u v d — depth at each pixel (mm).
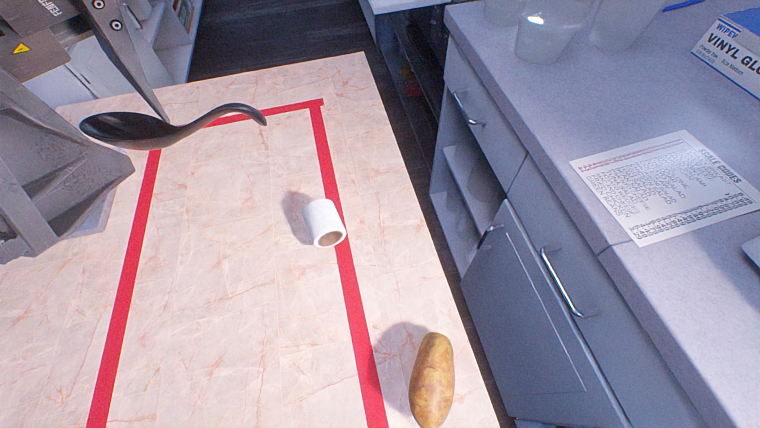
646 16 673
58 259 517
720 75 559
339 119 667
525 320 690
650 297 359
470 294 1046
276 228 528
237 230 530
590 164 464
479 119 681
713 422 313
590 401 524
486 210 990
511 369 830
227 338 436
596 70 583
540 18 690
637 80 562
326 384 400
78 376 419
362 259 490
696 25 646
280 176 590
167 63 2063
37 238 140
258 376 408
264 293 468
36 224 139
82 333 450
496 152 665
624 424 458
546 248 511
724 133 485
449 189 1393
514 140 586
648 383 397
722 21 538
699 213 412
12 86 199
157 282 486
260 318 449
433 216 1467
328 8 2597
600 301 451
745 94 529
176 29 2085
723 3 686
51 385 415
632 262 382
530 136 515
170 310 461
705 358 323
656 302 355
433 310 443
